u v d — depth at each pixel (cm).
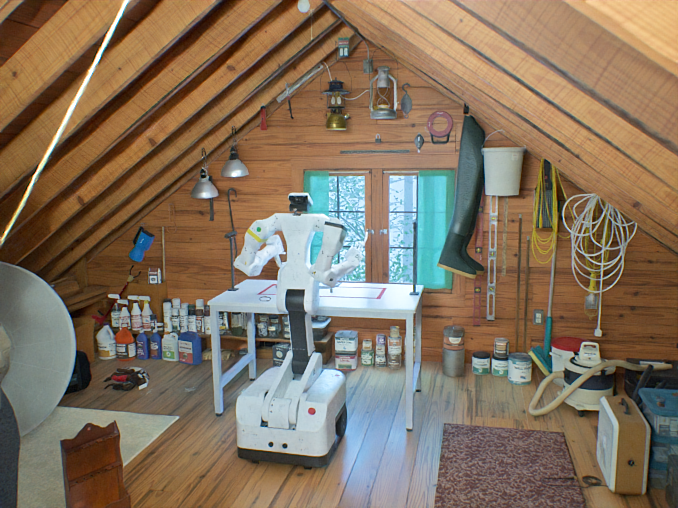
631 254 457.6
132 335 547.7
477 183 429.2
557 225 461.0
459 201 433.6
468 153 428.8
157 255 541.2
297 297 349.0
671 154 156.7
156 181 493.2
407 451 352.1
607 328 469.8
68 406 421.2
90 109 291.2
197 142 480.4
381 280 499.7
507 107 251.6
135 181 445.9
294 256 349.6
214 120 425.7
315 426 323.9
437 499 301.9
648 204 246.0
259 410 333.6
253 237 353.9
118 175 396.7
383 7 210.7
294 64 454.4
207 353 519.1
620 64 113.8
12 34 232.1
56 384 364.8
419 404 417.8
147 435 374.7
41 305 370.5
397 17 210.2
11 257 423.9
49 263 526.7
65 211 409.1
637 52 112.9
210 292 536.0
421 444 360.3
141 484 319.9
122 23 272.9
